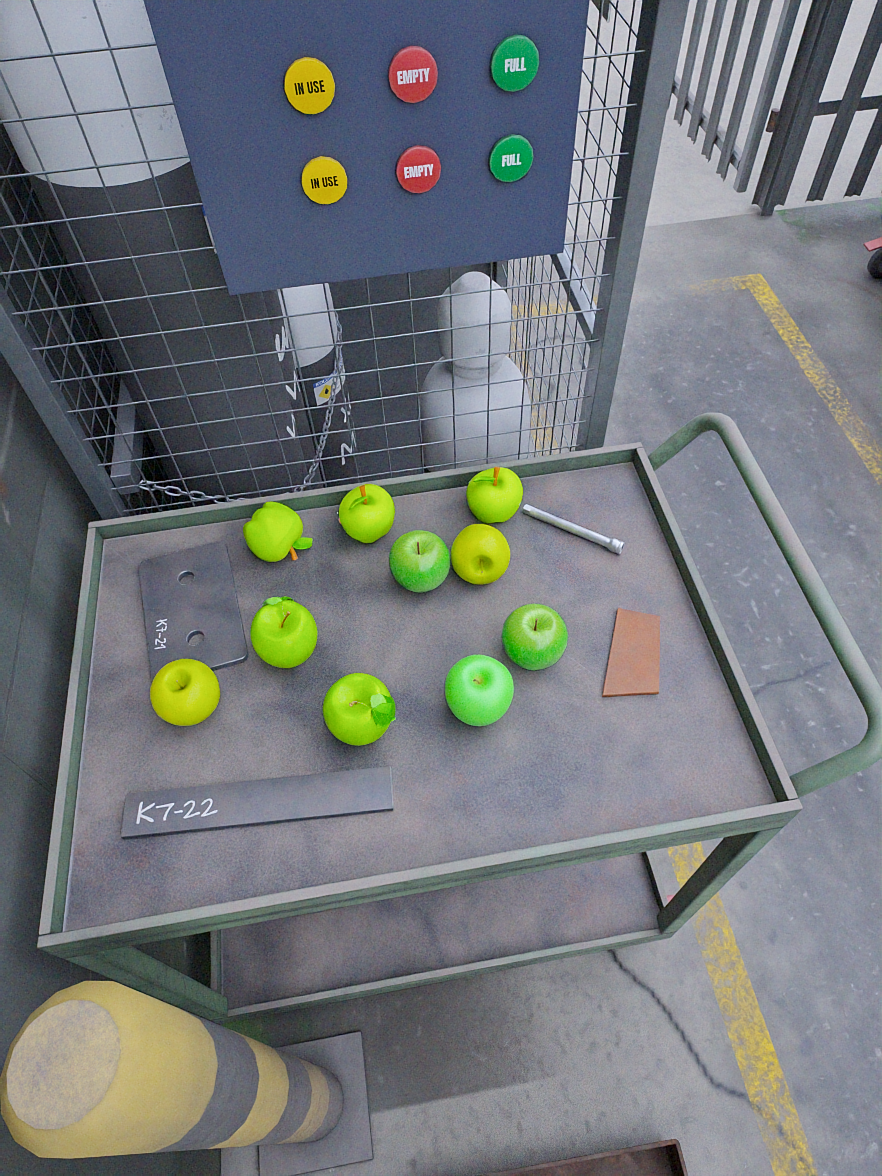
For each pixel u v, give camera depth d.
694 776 0.880
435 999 1.510
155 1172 1.093
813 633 1.950
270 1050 0.984
